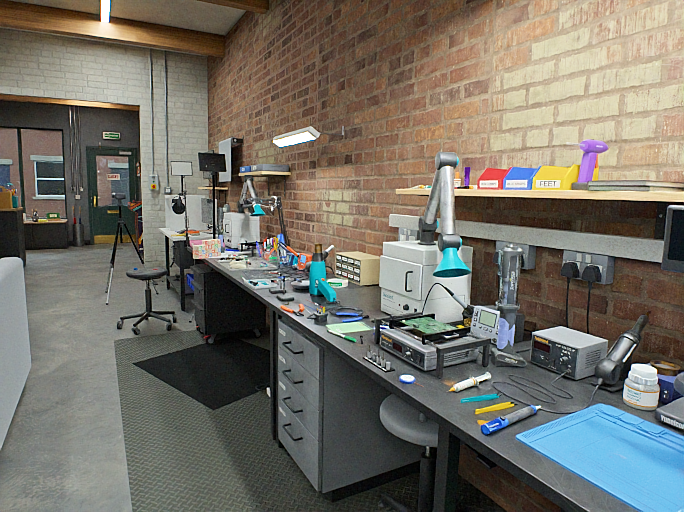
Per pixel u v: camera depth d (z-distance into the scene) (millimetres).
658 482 736
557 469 781
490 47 1683
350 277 2413
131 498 1732
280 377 2013
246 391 2718
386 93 2302
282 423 2020
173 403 2538
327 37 2847
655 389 1029
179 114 5783
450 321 1668
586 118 1362
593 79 1335
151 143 5638
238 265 2744
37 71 4975
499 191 1406
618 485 730
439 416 979
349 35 2604
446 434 1050
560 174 1378
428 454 1478
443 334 1257
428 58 2002
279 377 2025
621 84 1262
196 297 3687
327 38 2850
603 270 1297
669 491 712
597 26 1313
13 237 6285
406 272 1594
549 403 1036
